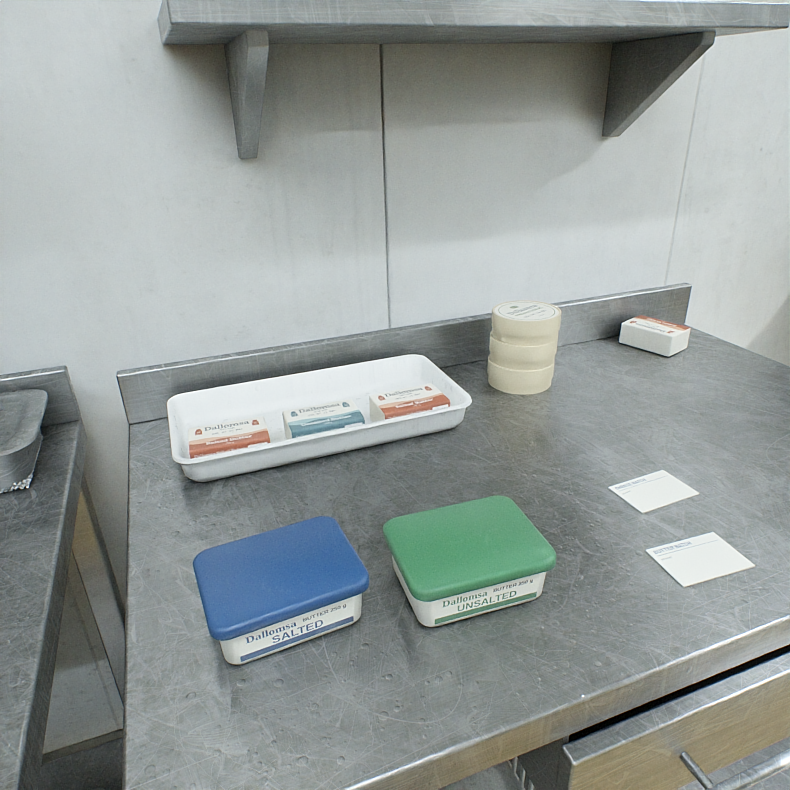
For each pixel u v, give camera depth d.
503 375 0.955
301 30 0.667
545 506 0.699
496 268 1.098
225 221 0.903
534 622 0.547
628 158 1.102
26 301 0.853
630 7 0.738
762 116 1.169
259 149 0.880
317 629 0.529
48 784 1.075
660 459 0.780
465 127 0.973
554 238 1.115
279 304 0.983
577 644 0.524
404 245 1.018
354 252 0.992
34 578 0.587
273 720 0.468
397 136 0.941
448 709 0.472
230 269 0.934
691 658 0.511
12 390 0.828
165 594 0.591
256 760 0.440
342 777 0.427
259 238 0.930
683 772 0.552
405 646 0.527
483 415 0.900
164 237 0.882
